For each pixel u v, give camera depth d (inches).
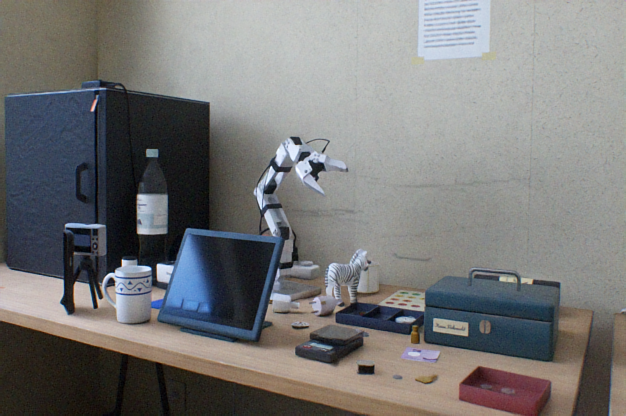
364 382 37.53
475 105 64.16
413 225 68.30
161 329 48.25
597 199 58.45
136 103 66.20
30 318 51.45
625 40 56.58
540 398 32.70
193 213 75.82
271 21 76.79
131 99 65.50
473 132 64.40
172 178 72.02
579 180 59.22
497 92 62.93
